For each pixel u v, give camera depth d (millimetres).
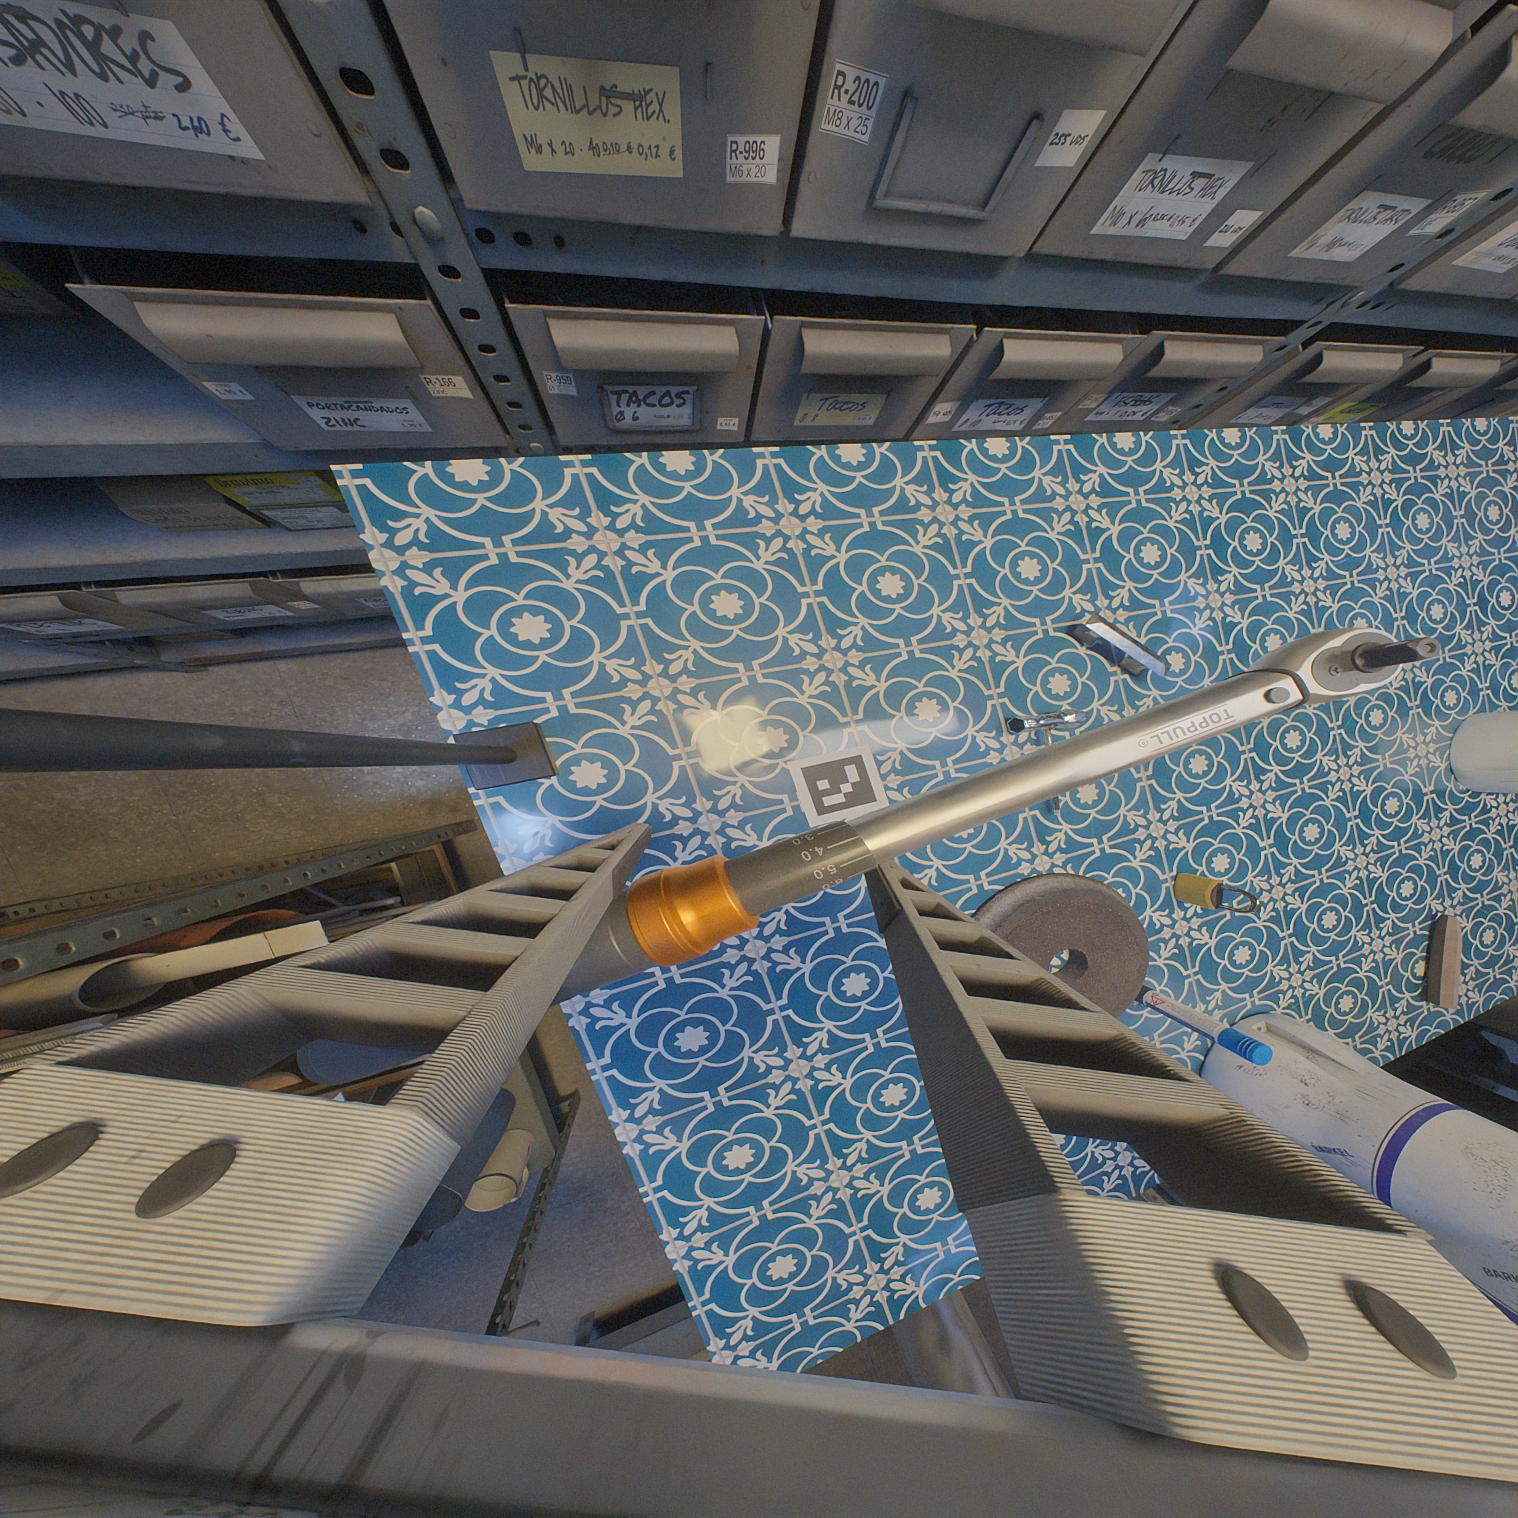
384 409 336
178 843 802
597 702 296
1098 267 332
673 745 309
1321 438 444
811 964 338
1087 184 273
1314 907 467
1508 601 525
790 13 187
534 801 290
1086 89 227
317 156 202
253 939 338
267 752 112
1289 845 454
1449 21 224
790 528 322
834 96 214
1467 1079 1241
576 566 290
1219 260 339
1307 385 512
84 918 561
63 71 169
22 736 71
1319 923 469
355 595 576
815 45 204
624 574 297
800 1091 340
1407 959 506
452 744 205
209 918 434
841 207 260
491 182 222
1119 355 398
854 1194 354
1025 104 229
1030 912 359
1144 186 279
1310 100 251
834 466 328
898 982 71
